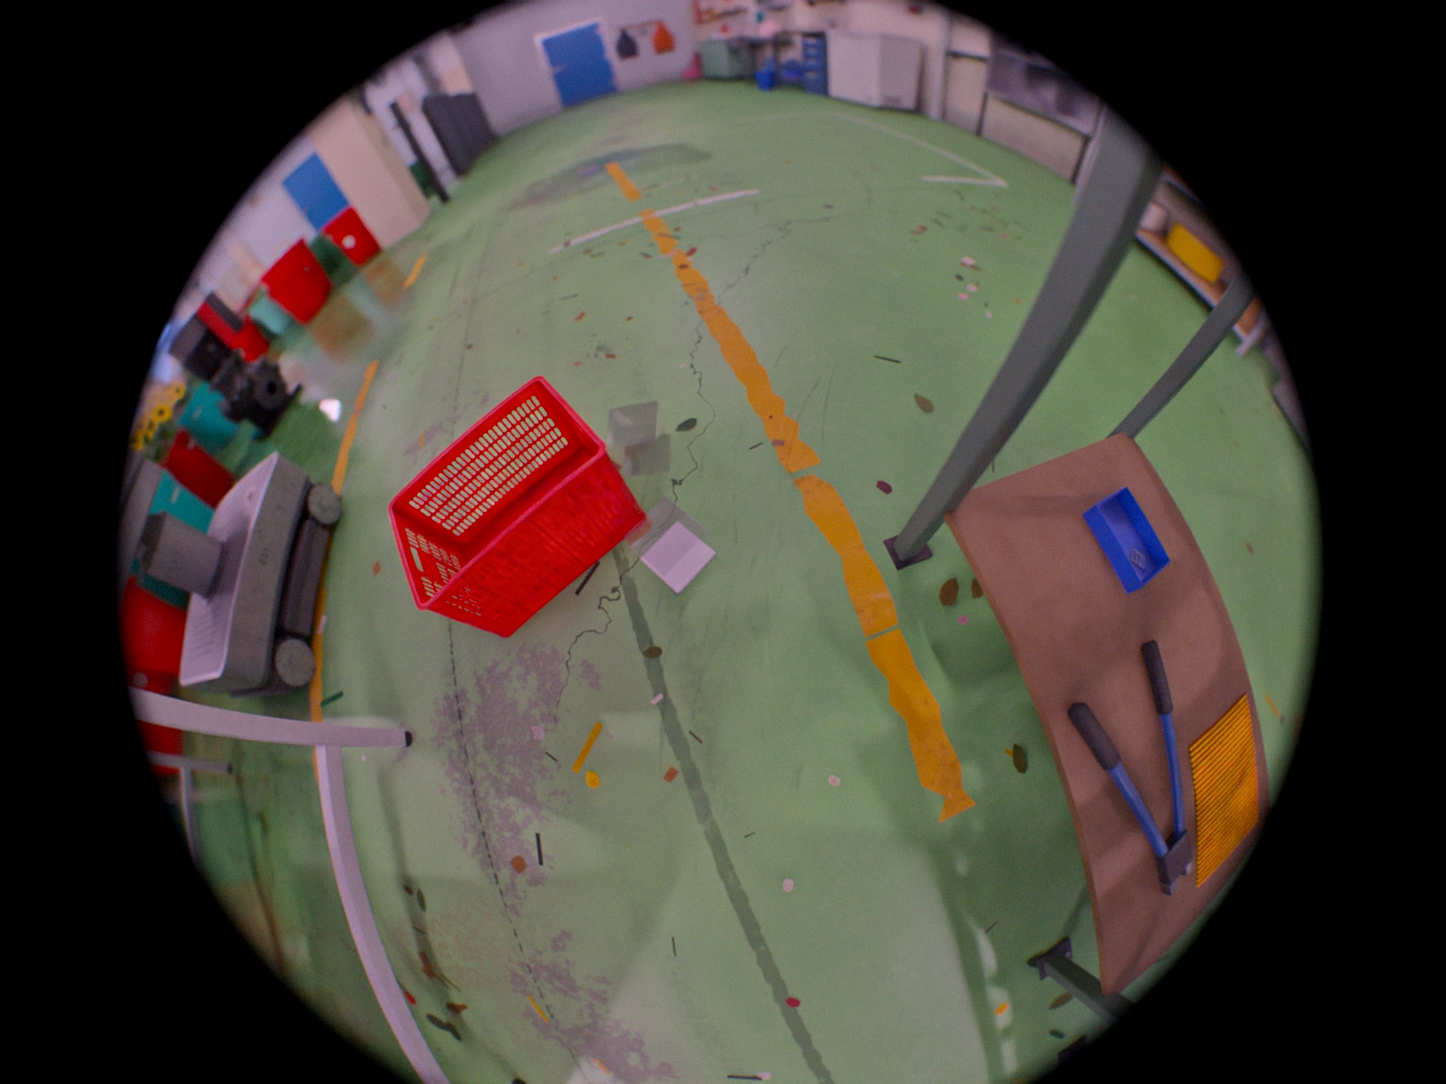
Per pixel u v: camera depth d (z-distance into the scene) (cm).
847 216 113.1
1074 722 36.0
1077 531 45.2
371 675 71.0
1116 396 72.5
